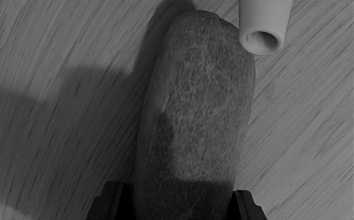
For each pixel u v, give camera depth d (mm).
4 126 82
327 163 173
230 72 87
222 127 93
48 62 82
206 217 110
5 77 73
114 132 112
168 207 99
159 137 88
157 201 98
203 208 107
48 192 109
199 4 99
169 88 83
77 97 96
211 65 83
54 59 82
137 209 105
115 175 123
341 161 177
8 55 69
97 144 111
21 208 104
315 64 134
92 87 97
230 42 84
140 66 103
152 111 87
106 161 117
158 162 92
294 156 160
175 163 92
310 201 185
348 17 126
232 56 85
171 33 79
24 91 81
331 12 122
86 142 108
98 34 87
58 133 98
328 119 156
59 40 80
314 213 193
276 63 127
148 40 99
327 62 136
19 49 71
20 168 95
